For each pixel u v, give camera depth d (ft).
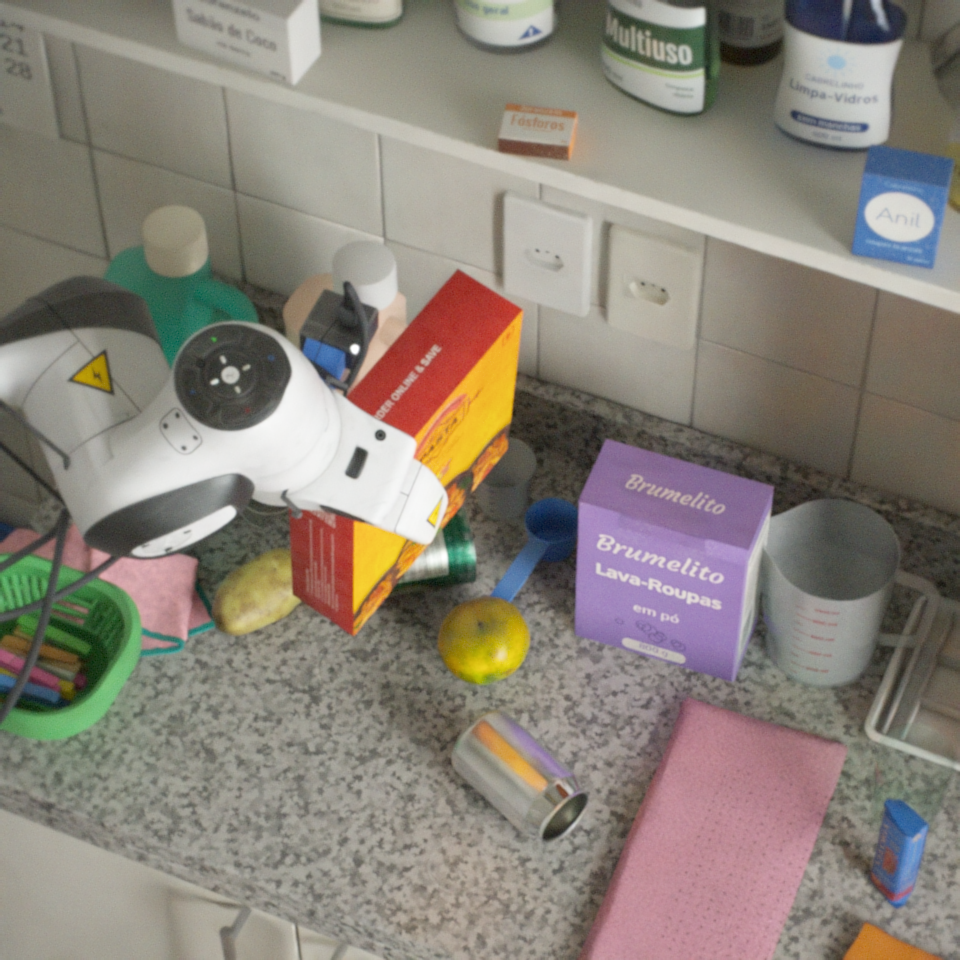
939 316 7.017
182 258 7.343
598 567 7.325
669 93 6.061
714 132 6.106
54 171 8.092
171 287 7.432
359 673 7.536
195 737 7.397
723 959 6.954
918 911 7.086
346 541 6.304
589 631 7.582
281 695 7.487
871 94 5.916
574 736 7.414
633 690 7.511
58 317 5.296
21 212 8.323
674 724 7.442
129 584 7.623
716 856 7.147
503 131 6.025
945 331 7.051
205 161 7.762
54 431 5.300
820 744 7.367
